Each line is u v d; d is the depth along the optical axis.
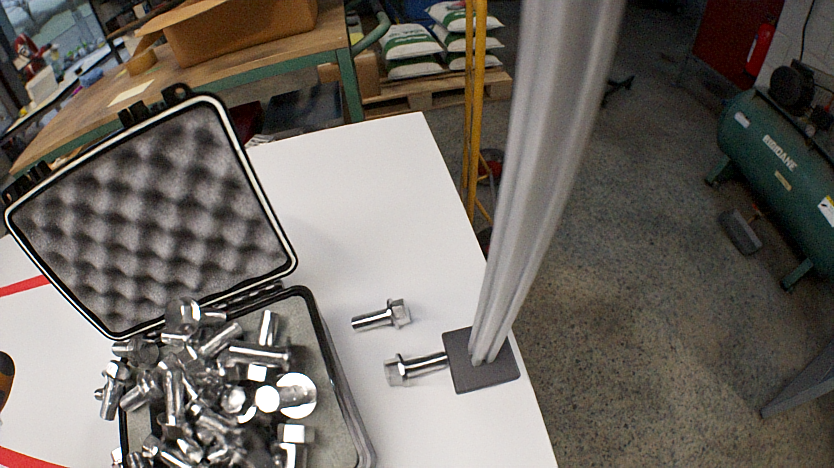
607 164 1.558
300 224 0.425
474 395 0.274
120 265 0.222
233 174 0.221
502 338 0.230
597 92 0.082
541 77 0.081
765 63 1.071
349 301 0.347
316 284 0.365
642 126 1.758
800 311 0.855
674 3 3.788
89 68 2.087
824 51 0.644
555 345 1.027
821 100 0.733
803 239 0.821
